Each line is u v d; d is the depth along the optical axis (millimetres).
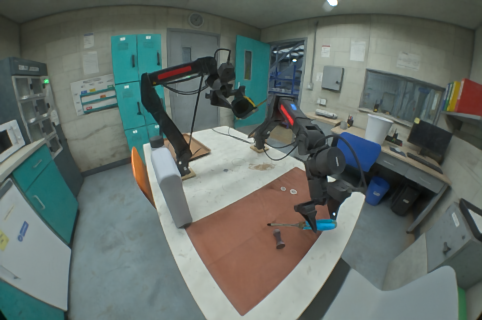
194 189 557
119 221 1042
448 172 619
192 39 1831
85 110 1266
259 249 347
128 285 591
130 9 1079
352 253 857
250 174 667
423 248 396
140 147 1645
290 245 354
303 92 2258
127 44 1062
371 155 1067
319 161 300
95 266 609
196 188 563
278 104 522
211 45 2061
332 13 1314
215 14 1800
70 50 831
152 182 570
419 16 518
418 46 708
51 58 689
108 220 1016
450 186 536
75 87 1065
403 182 1154
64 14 546
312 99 2168
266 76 2721
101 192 1317
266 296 234
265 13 1728
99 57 1139
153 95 407
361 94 1530
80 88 1119
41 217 418
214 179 623
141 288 604
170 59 1788
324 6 1206
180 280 721
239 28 2187
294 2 1286
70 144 1241
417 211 969
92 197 1212
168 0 1197
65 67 875
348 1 931
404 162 877
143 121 1555
